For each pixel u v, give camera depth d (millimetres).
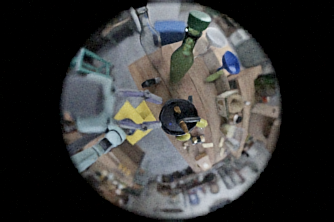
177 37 716
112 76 931
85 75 515
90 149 110
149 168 1525
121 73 943
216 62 290
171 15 478
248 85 270
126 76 968
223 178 827
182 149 405
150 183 1760
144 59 272
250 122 333
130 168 725
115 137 272
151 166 1497
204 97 335
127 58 881
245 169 705
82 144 108
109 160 510
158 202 860
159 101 116
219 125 384
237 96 242
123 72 943
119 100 1055
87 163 67
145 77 296
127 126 63
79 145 92
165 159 1433
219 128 390
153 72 293
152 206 700
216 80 317
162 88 314
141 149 1314
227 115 279
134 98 1071
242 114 327
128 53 855
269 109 160
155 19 508
